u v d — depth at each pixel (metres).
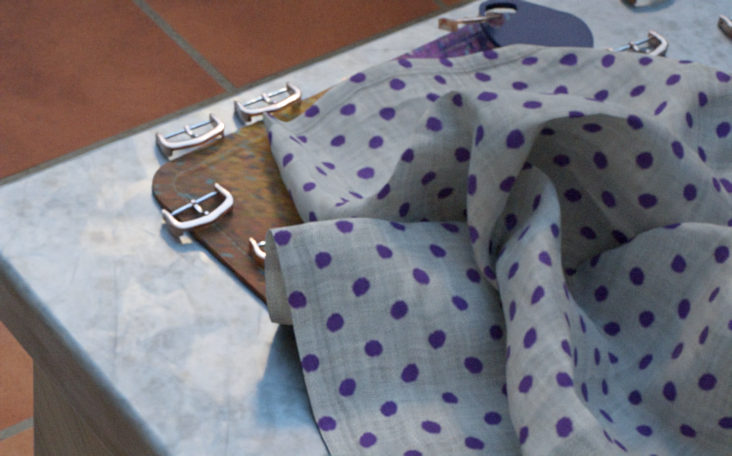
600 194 0.577
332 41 2.104
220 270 0.602
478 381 0.564
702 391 0.541
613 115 0.553
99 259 0.604
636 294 0.572
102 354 0.575
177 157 0.635
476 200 0.559
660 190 0.563
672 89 0.624
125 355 0.575
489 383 0.564
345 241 0.563
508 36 0.675
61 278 0.597
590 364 0.551
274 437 0.554
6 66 2.057
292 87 0.656
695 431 0.552
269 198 0.622
